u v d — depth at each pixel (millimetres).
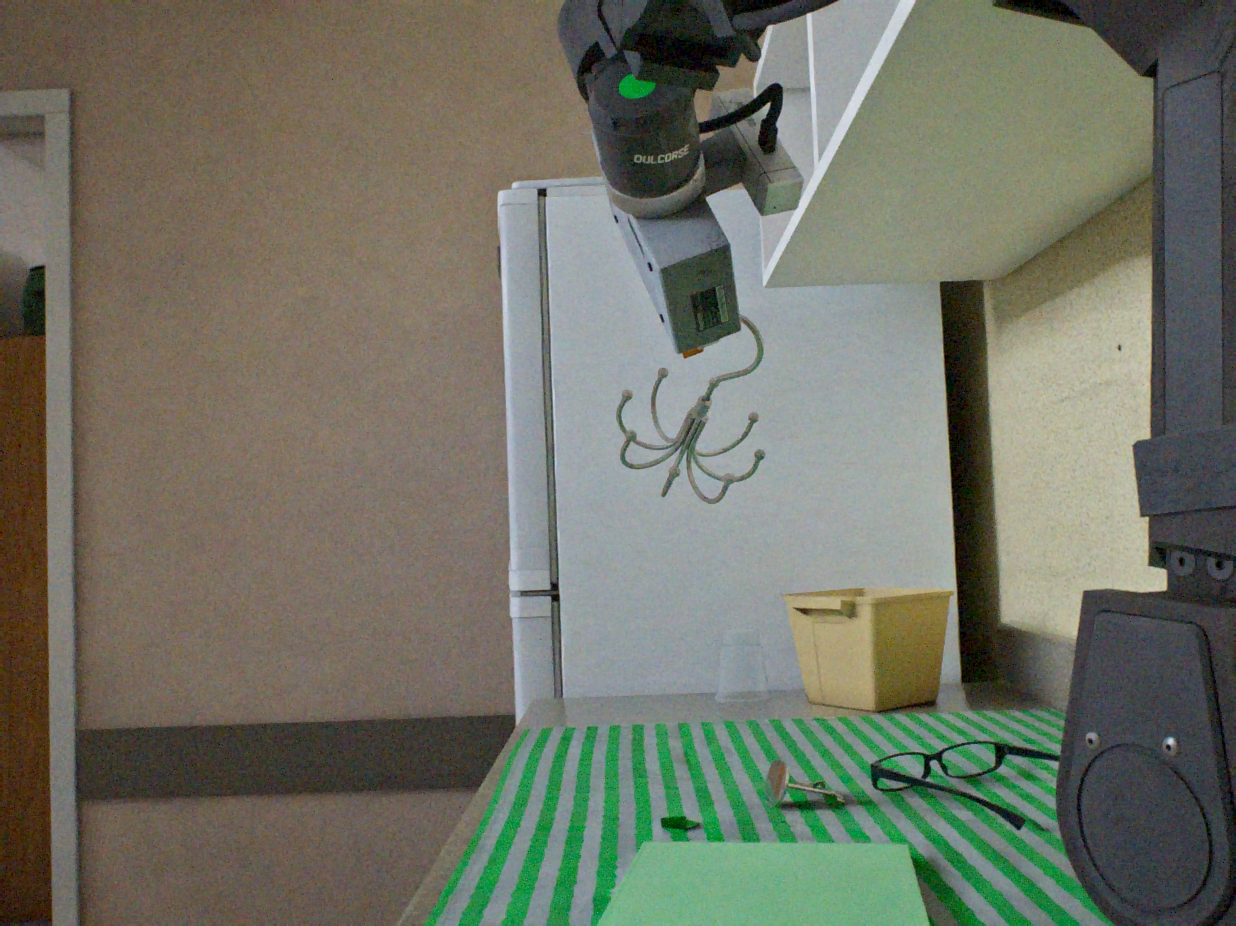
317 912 2223
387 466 2271
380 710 2244
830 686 1327
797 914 588
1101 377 1169
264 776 2224
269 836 2232
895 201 1092
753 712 1308
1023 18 699
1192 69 287
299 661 2251
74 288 2297
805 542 1512
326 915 2222
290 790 2222
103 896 2229
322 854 2229
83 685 2252
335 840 2230
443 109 2311
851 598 1274
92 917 2227
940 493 1514
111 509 2271
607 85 623
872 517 1513
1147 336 1061
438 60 2316
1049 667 1294
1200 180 285
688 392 1525
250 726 2230
